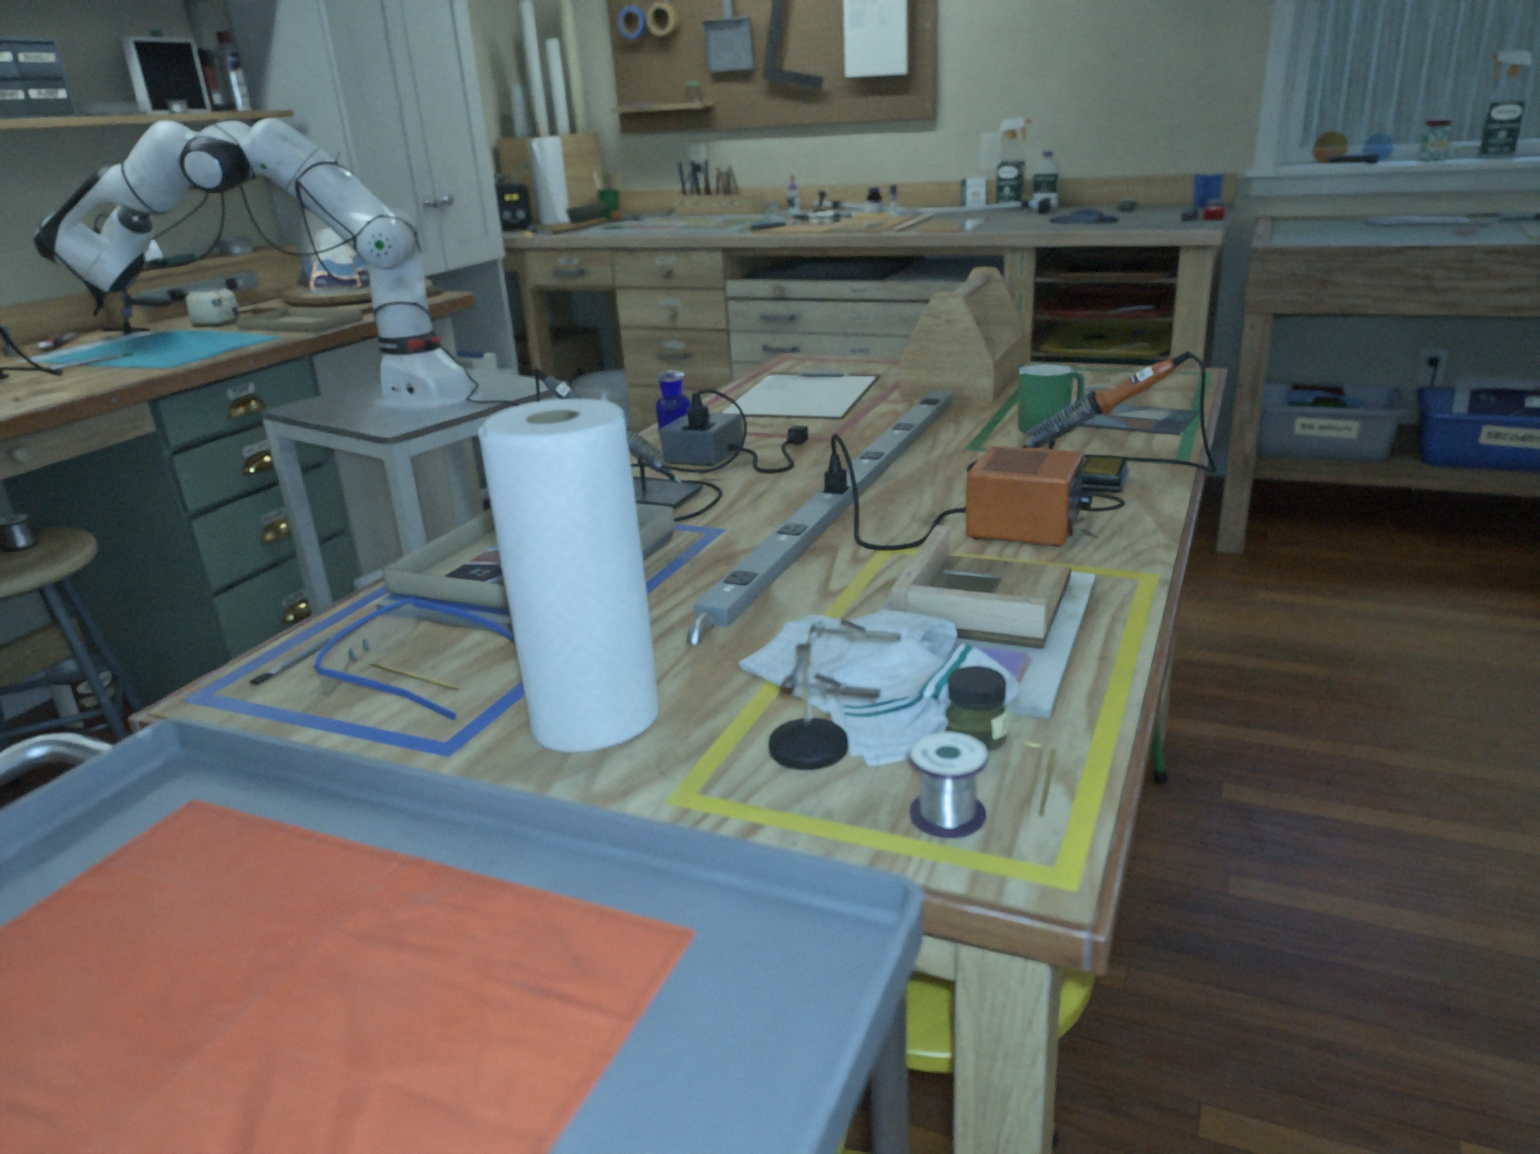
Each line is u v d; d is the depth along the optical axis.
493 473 0.861
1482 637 2.659
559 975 0.659
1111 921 0.722
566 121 4.020
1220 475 3.809
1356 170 3.287
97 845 0.807
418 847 0.783
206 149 2.082
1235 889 1.888
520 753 0.946
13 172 2.562
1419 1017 1.618
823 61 3.772
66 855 0.798
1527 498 3.468
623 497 0.890
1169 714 2.413
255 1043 0.623
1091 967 0.718
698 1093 0.576
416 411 2.287
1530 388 3.138
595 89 4.160
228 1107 0.584
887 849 0.799
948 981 1.109
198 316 2.688
